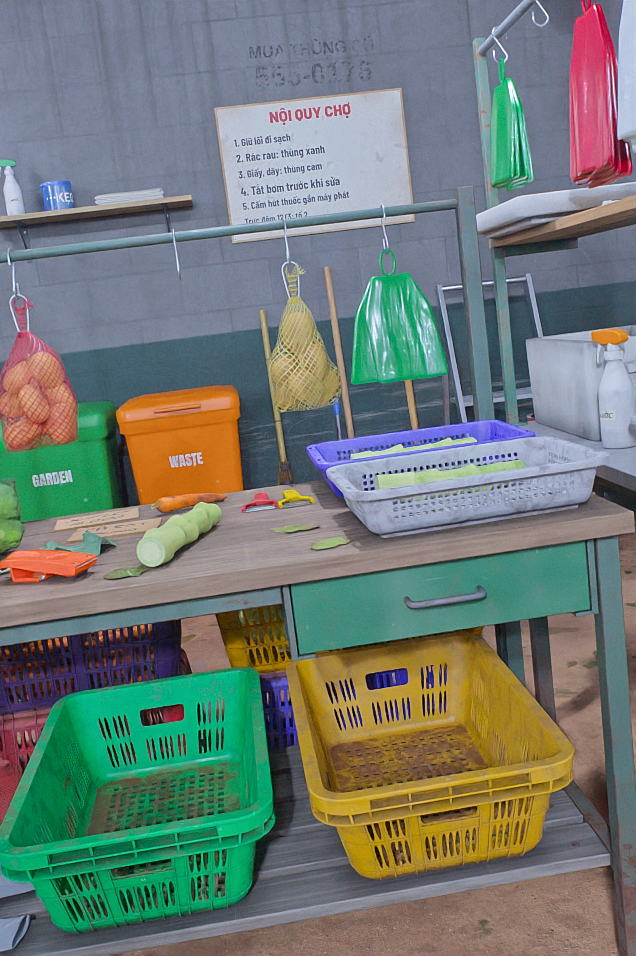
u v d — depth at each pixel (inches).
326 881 58.87
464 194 73.26
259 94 157.10
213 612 52.47
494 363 168.68
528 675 109.00
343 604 53.29
